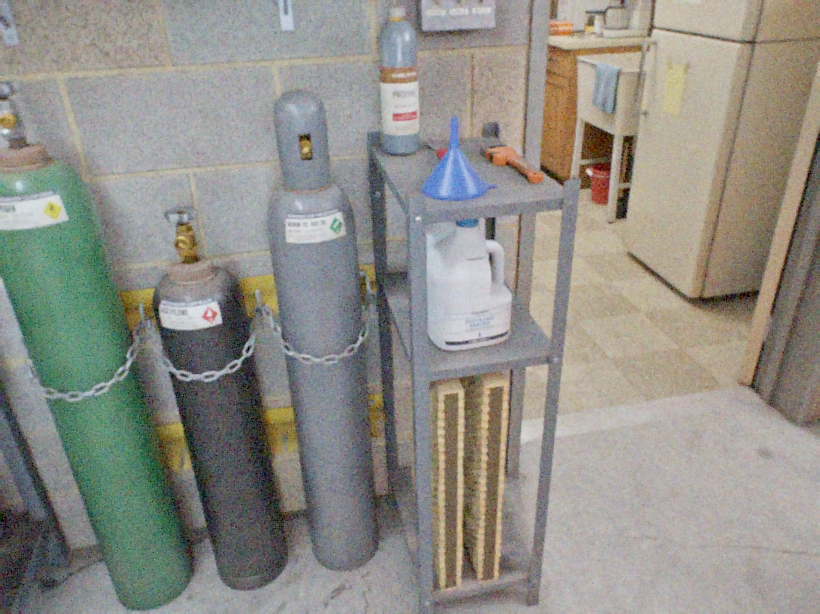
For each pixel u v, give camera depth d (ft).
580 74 12.395
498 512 4.656
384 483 6.154
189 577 5.392
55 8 3.867
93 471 4.481
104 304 4.087
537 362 4.028
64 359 4.047
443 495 4.450
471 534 5.023
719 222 8.740
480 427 4.288
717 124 8.194
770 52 7.757
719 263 9.058
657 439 6.823
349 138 4.582
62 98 4.107
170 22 4.023
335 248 4.127
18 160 3.634
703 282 9.213
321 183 4.058
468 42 4.445
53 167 3.742
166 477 4.963
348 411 4.731
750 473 6.345
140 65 4.098
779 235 6.736
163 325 4.195
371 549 5.525
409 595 5.249
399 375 5.608
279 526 5.337
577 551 5.584
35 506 5.264
